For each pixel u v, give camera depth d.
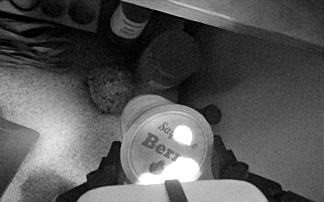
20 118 0.488
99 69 0.483
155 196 0.143
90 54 0.551
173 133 0.202
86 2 0.543
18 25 0.470
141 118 0.193
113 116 0.548
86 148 0.520
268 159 0.366
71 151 0.509
